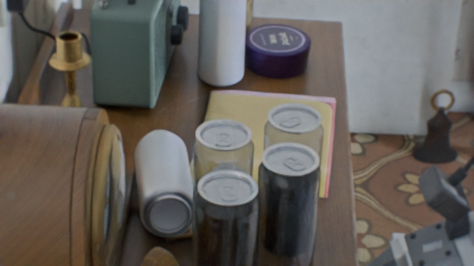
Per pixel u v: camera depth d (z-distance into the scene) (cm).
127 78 152.7
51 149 109.0
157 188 128.1
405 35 294.2
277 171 114.3
